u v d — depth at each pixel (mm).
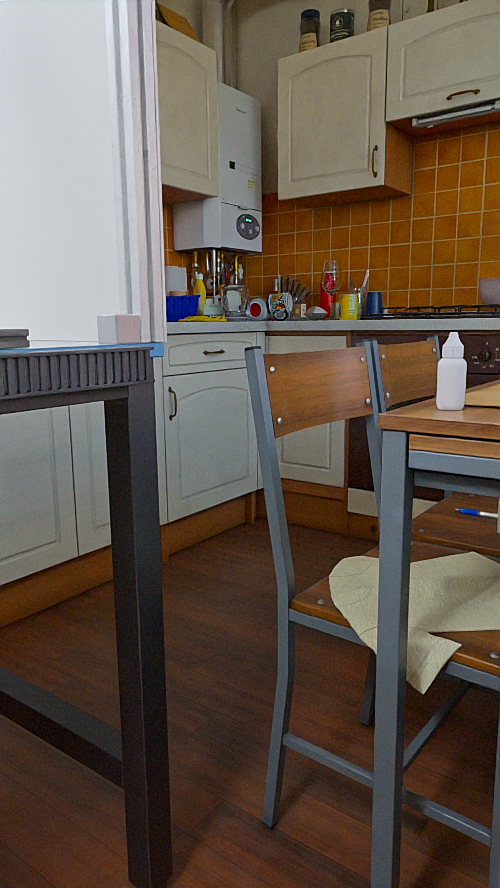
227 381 2461
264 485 982
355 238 2939
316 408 1131
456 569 1089
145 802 913
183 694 1485
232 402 2501
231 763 1252
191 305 2607
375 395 1244
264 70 3091
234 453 2545
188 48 2487
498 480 699
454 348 740
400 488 740
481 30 2224
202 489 2405
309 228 3072
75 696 1483
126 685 898
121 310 812
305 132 2679
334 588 1017
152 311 814
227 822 1106
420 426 709
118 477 838
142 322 796
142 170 771
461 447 689
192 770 1234
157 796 930
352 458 2477
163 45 2387
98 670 1593
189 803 1150
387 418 731
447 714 1108
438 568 1094
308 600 984
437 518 1382
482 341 2119
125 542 851
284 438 2661
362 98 2511
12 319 1022
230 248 2941
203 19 2833
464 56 2268
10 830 1096
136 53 746
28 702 1079
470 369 2156
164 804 945
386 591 772
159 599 889
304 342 2530
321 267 3066
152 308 813
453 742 1307
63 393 723
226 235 2862
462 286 2687
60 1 846
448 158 2641
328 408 1158
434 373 1542
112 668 1601
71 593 2014
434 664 833
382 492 754
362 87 2504
